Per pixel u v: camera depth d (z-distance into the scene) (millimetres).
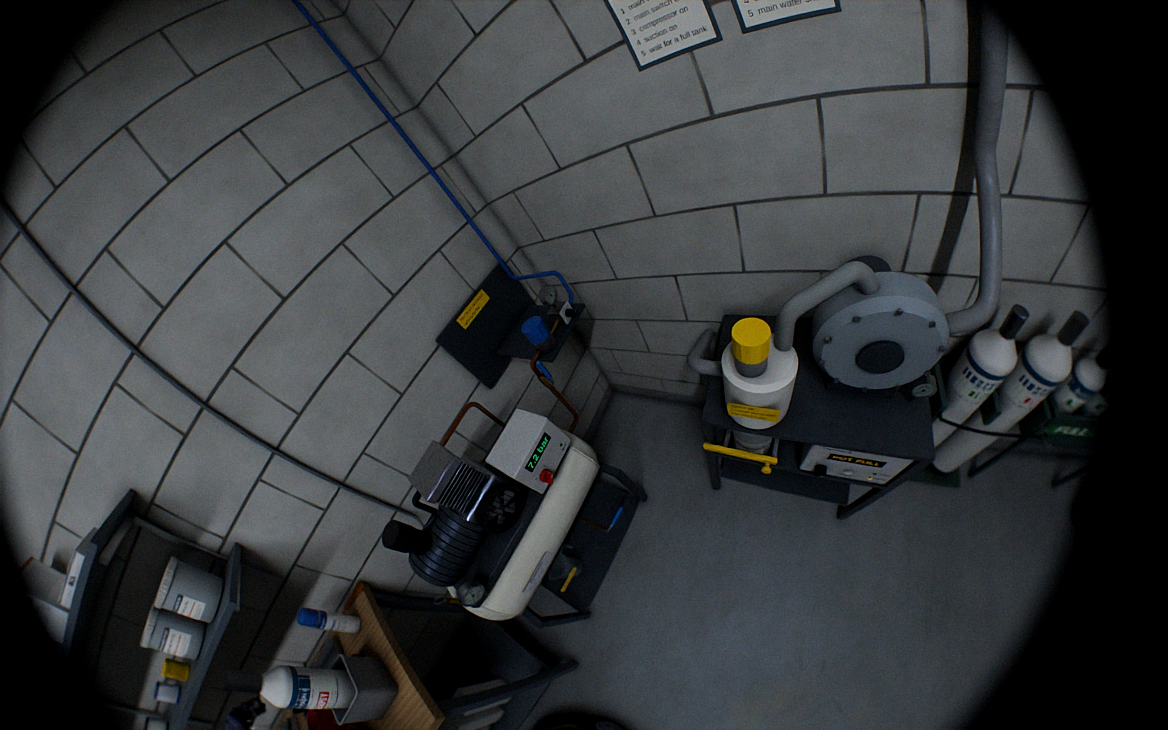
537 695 711
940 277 352
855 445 441
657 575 1030
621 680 778
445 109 741
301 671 326
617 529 1181
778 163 463
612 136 621
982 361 281
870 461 440
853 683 347
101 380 251
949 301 362
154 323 353
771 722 411
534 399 1310
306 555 625
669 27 353
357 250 723
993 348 252
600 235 917
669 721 580
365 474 780
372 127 680
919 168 262
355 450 758
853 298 381
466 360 1014
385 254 786
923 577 407
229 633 393
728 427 662
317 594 630
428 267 894
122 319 290
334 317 698
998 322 267
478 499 692
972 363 313
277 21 369
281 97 469
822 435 502
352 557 733
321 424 685
